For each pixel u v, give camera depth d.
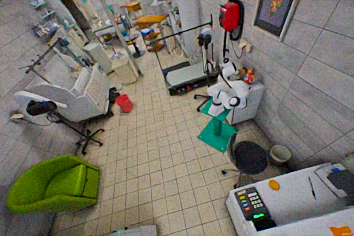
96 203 2.100
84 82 2.723
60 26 3.719
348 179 0.945
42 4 5.994
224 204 1.749
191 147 2.335
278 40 1.372
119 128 2.969
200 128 2.529
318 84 1.167
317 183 1.056
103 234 1.837
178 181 2.041
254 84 1.891
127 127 2.936
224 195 1.808
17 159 1.908
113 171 2.369
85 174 2.036
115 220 1.903
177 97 3.178
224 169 2.006
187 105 2.955
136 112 3.165
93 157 2.643
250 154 1.386
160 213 1.838
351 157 0.970
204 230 1.637
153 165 2.281
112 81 4.288
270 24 1.432
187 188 1.956
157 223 1.777
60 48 3.356
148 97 3.407
